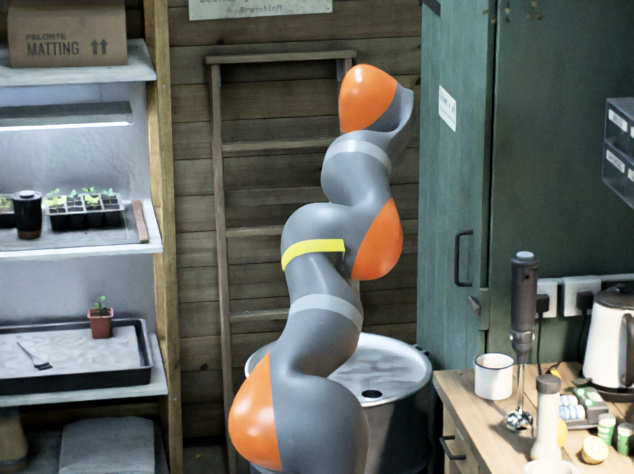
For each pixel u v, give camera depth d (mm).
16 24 4745
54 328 5344
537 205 3942
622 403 3831
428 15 4359
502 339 4039
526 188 3924
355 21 5240
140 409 5513
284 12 5193
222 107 5261
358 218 3252
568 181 3935
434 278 4466
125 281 5379
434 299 4481
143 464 5156
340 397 2984
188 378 5539
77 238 4944
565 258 3997
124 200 5286
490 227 3956
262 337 5532
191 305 5457
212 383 5558
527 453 3601
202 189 5337
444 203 4308
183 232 5376
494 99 3858
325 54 5136
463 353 4203
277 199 5267
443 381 3946
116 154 5241
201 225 5375
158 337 5415
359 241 3231
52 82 4676
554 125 3884
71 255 4845
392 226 3275
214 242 5400
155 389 5028
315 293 3137
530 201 3936
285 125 5311
